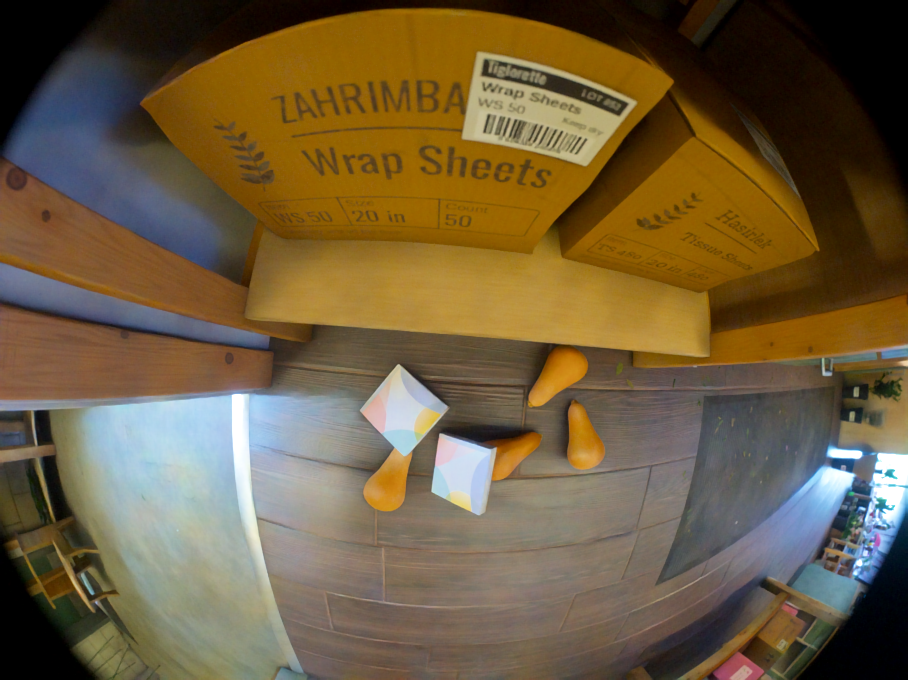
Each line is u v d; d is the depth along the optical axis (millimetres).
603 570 420
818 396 509
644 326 271
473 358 453
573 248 245
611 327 269
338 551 406
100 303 110
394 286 262
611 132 97
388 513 421
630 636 391
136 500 368
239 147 112
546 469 440
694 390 469
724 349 248
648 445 452
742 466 453
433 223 226
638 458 448
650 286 277
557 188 159
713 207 121
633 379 463
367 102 97
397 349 449
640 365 439
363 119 109
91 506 321
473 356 453
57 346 60
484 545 421
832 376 542
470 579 411
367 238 260
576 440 404
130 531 346
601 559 423
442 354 451
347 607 389
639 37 90
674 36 110
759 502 444
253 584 378
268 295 256
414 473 433
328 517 413
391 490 368
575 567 420
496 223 218
